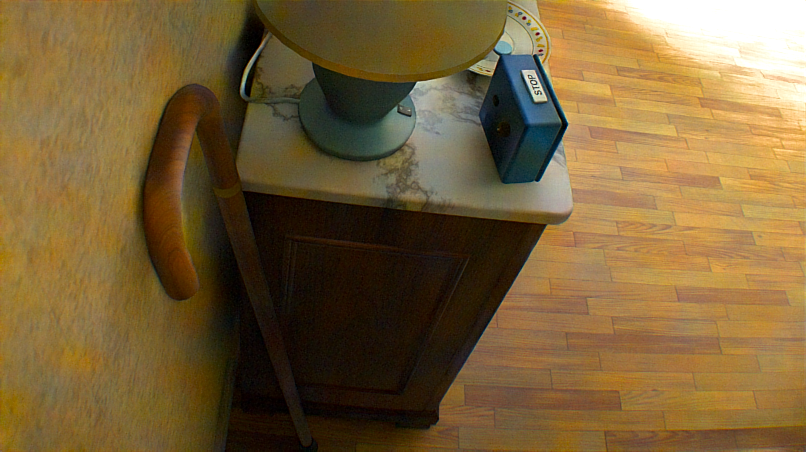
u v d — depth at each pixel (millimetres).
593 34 2031
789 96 1988
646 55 2005
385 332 894
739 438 1227
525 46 832
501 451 1164
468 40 542
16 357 240
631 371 1307
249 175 653
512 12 865
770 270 1526
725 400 1283
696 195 1656
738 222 1615
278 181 654
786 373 1340
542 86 666
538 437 1190
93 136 316
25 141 237
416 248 748
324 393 1055
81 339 322
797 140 1857
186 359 677
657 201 1625
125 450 430
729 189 1687
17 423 242
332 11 509
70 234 296
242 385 1045
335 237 737
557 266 1458
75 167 295
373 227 722
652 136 1775
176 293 452
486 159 713
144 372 477
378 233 730
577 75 1893
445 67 543
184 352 660
